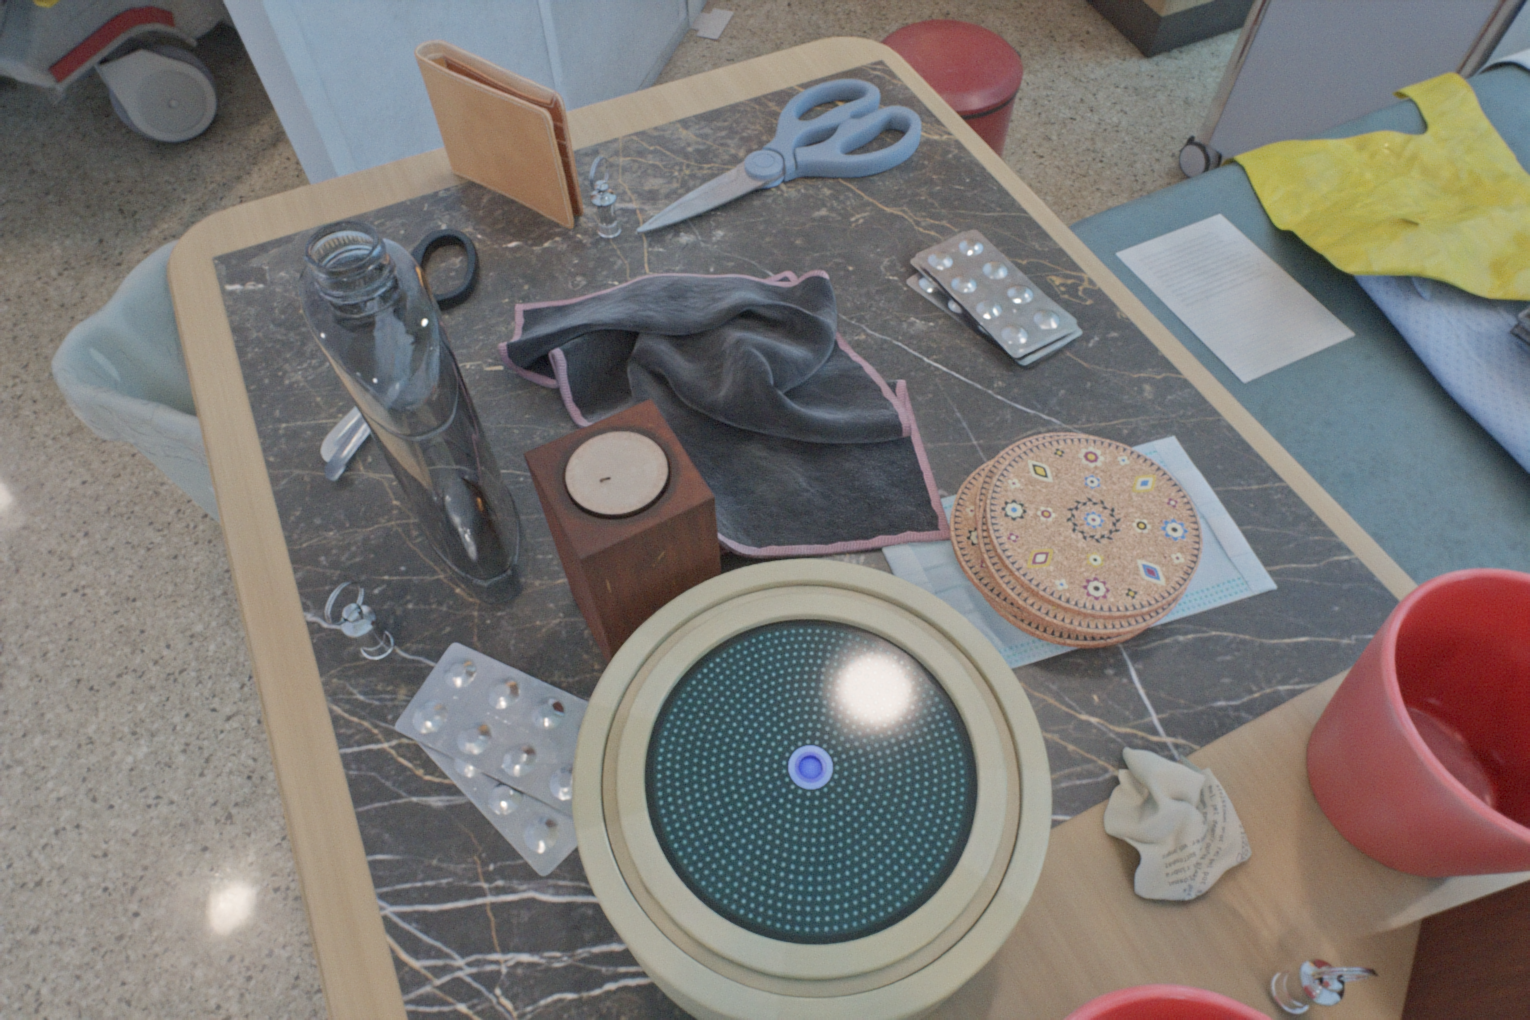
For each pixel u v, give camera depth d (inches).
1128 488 18.49
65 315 70.42
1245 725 17.26
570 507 14.27
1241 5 88.24
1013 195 25.10
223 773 51.94
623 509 14.17
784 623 15.11
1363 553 19.21
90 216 76.29
